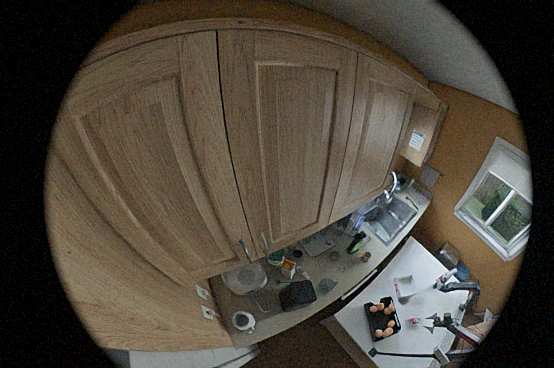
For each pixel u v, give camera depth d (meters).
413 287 0.940
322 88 0.339
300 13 0.373
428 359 0.446
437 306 0.755
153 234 0.326
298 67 0.284
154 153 0.235
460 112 0.916
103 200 0.197
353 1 0.260
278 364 0.996
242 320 0.731
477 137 0.832
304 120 0.375
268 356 1.066
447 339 0.484
